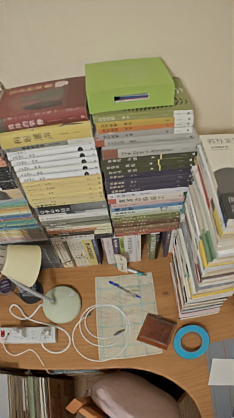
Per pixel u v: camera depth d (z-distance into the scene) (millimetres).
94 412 749
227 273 661
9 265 688
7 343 960
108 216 885
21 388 876
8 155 651
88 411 715
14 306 1060
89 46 605
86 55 624
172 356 919
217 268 615
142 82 550
